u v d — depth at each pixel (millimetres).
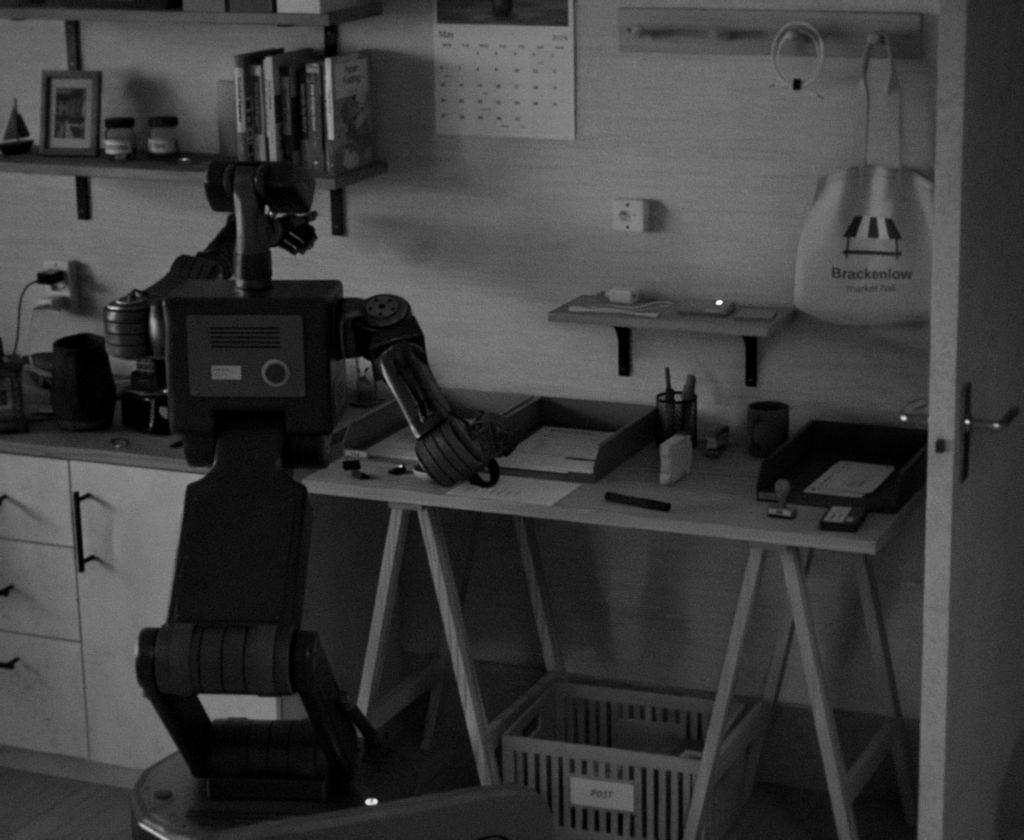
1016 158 3814
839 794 4230
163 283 4268
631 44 4555
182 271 4367
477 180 4776
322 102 4706
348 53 4717
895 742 4577
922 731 3707
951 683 3700
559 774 4635
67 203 5186
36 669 4822
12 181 5231
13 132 5038
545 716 4748
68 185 5174
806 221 4462
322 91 4697
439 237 4842
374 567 4947
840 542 4058
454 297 4861
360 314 4028
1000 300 3793
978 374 3689
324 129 4715
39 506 4718
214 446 4051
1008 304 3854
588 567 4889
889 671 4563
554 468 4477
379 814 2788
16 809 4776
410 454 4595
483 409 4840
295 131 4742
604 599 4892
